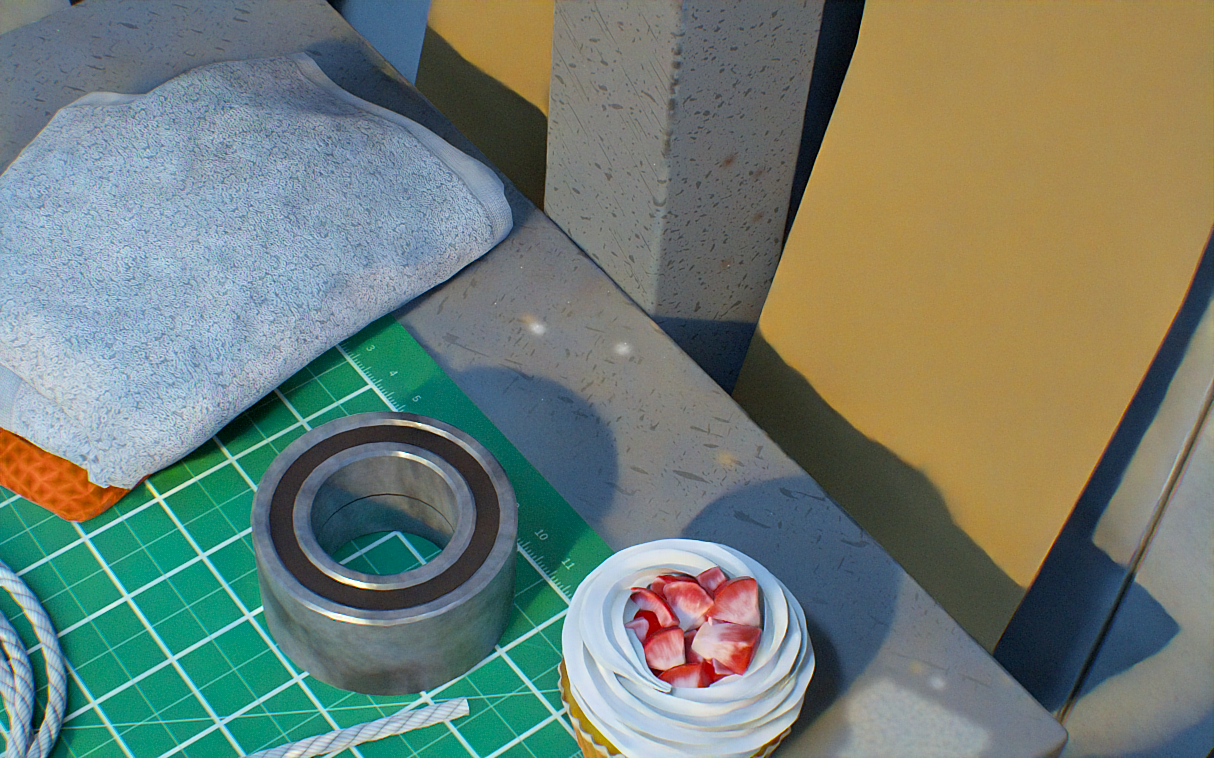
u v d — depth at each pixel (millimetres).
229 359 534
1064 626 702
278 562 493
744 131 582
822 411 642
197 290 542
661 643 470
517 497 559
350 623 484
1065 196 533
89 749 494
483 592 494
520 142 734
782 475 574
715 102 562
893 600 546
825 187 610
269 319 546
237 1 711
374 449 520
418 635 490
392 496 534
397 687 507
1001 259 560
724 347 663
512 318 610
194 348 529
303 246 563
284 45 695
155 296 538
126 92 673
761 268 643
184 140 584
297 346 552
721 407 591
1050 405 561
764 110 582
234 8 708
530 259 628
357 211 585
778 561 553
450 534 531
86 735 496
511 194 648
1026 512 581
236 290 545
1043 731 518
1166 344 589
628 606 479
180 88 597
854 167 597
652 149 569
